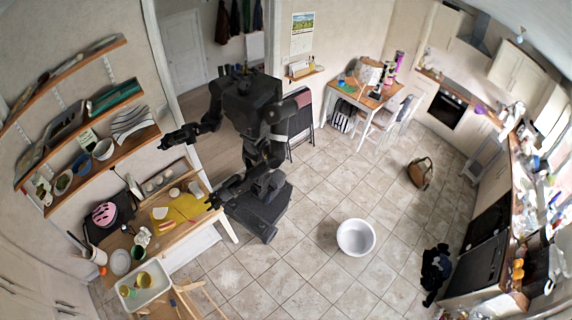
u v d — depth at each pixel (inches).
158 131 40.47
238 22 126.15
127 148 36.77
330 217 82.52
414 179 93.54
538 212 41.40
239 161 99.43
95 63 27.63
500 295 29.33
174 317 36.67
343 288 63.39
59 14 14.26
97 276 52.85
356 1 73.25
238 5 121.99
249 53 155.54
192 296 57.77
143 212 48.23
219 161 98.76
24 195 21.08
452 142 116.53
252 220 72.30
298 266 68.86
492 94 90.19
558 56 20.08
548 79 43.18
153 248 42.17
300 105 87.05
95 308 42.95
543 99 50.22
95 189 41.96
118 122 36.40
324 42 77.90
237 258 69.43
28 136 19.51
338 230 73.27
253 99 39.12
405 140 116.38
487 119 87.00
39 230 26.92
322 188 91.73
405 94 126.92
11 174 16.30
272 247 73.31
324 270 68.02
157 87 43.28
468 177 99.01
